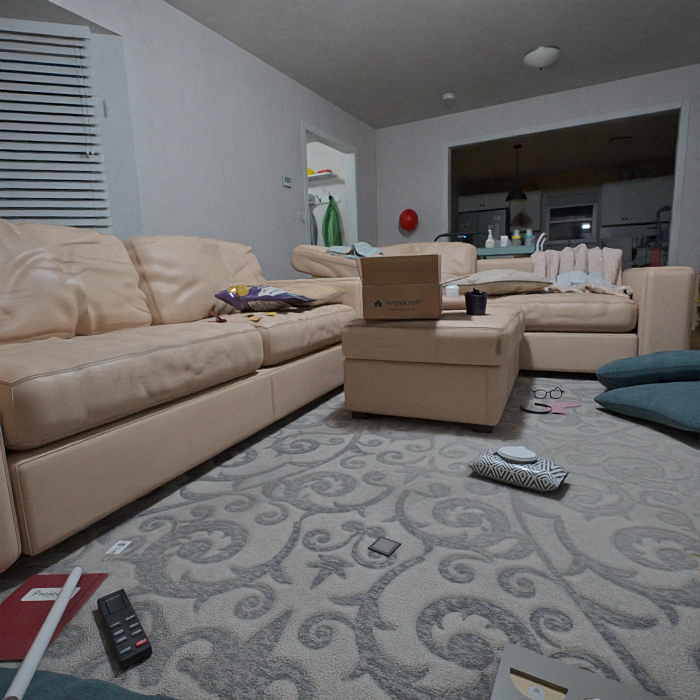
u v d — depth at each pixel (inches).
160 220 119.84
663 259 306.26
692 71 166.49
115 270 67.99
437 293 66.82
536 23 134.40
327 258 114.83
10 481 35.72
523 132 195.97
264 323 68.53
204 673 27.70
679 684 25.89
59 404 37.95
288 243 169.34
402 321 69.34
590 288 102.56
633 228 330.62
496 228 346.28
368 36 138.45
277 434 69.45
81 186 108.74
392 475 53.97
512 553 38.36
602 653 28.14
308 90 175.73
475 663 27.74
